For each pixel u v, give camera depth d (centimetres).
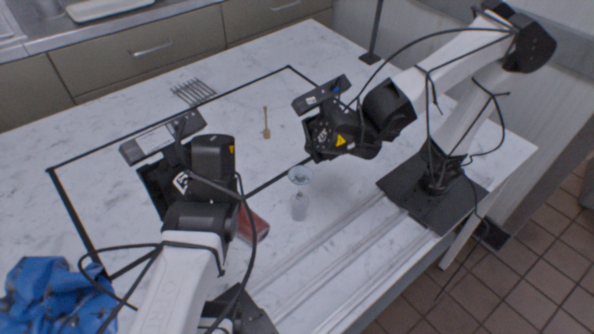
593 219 177.7
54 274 63.5
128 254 77.3
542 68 115.6
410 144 102.2
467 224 132.0
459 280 155.0
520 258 162.4
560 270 159.1
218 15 134.3
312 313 70.1
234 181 49.7
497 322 143.4
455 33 132.9
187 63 138.0
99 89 122.9
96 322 66.3
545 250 165.9
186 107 110.4
